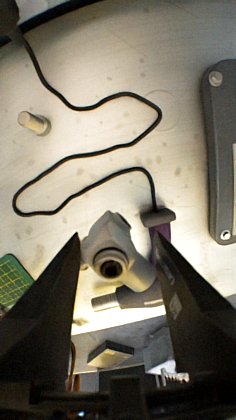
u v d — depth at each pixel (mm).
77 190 257
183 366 75
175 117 188
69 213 283
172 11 83
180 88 158
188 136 208
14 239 301
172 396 50
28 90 142
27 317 52
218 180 232
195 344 62
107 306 367
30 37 93
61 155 216
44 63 121
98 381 2714
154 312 483
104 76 145
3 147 190
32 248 319
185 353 73
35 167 222
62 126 187
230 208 264
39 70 115
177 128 200
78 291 408
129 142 214
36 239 308
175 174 250
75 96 160
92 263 77
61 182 245
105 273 74
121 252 73
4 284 369
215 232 298
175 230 321
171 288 79
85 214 287
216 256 369
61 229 301
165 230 270
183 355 75
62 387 70
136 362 2793
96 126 194
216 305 58
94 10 81
